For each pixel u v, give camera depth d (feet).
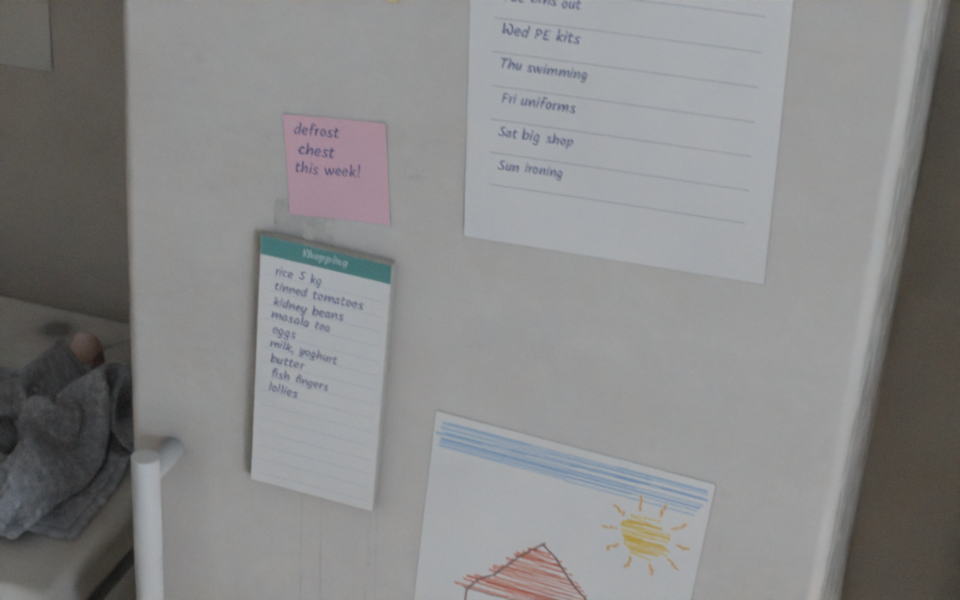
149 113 4.296
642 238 4.040
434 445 4.447
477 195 4.120
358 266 4.266
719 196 3.941
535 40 3.918
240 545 4.776
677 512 4.316
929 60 4.422
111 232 6.992
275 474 4.603
